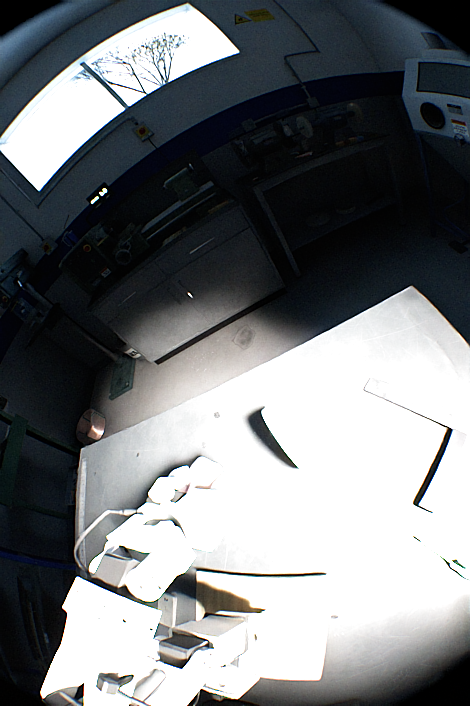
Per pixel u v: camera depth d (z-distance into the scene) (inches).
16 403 62.56
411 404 8.89
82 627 2.25
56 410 77.64
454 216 46.00
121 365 91.11
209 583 8.42
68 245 57.20
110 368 100.96
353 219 55.88
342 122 37.72
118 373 90.34
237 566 8.90
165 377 76.08
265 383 14.33
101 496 15.96
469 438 6.43
